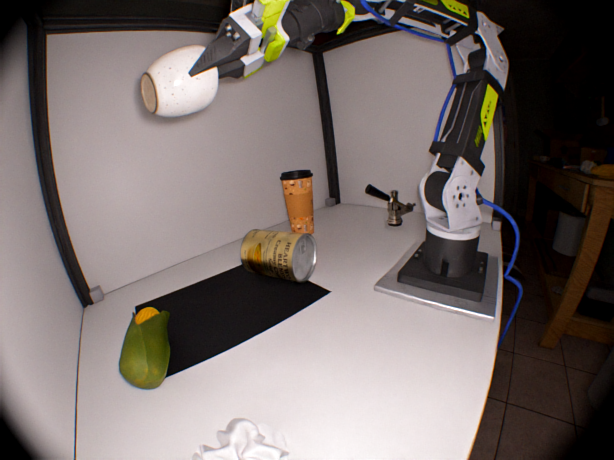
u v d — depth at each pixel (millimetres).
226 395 185
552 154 1073
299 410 168
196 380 202
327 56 703
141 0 737
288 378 208
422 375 179
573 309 487
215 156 549
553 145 1042
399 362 204
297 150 743
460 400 134
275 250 371
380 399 166
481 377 147
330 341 256
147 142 416
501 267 314
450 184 254
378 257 444
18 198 152
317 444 130
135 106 372
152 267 468
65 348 170
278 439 133
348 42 614
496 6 849
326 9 182
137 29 300
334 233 599
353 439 130
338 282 381
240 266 477
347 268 422
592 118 722
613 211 345
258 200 667
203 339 270
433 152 314
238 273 448
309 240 403
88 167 324
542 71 1383
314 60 716
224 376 211
